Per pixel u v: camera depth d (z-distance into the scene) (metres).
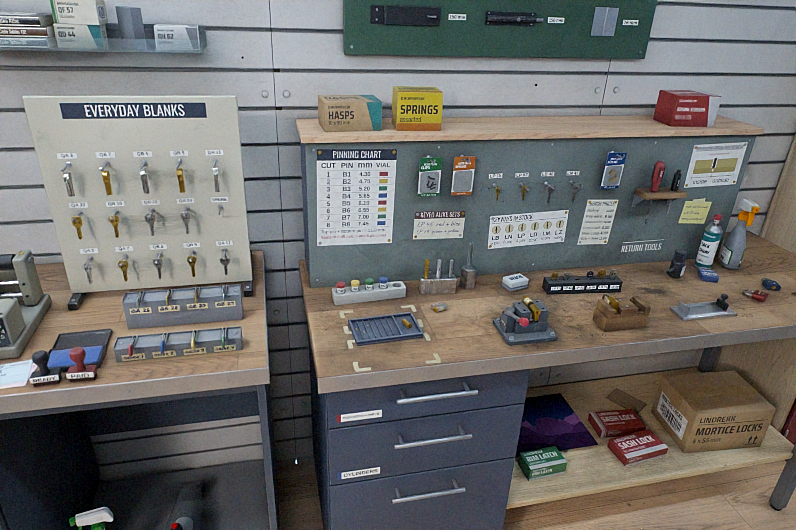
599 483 1.811
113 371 1.189
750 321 1.559
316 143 1.441
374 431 1.413
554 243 1.749
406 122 1.499
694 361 2.426
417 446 1.471
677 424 1.969
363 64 1.566
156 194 1.363
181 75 1.473
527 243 1.724
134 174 1.331
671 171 1.731
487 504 1.640
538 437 1.982
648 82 1.792
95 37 1.305
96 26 1.296
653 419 2.092
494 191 1.620
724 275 1.808
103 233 1.375
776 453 1.962
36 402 1.131
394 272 1.663
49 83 1.412
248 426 2.028
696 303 1.600
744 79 1.868
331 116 1.446
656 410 2.092
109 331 1.314
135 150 1.308
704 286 1.734
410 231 1.615
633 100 1.808
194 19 1.423
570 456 1.910
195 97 1.288
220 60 1.479
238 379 1.218
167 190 1.364
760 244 2.046
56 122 1.244
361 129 1.483
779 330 1.548
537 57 1.656
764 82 1.891
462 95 1.671
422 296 1.607
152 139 1.306
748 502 2.085
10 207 1.519
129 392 1.168
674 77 1.805
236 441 2.045
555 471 1.823
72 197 1.321
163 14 1.403
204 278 1.487
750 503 2.081
